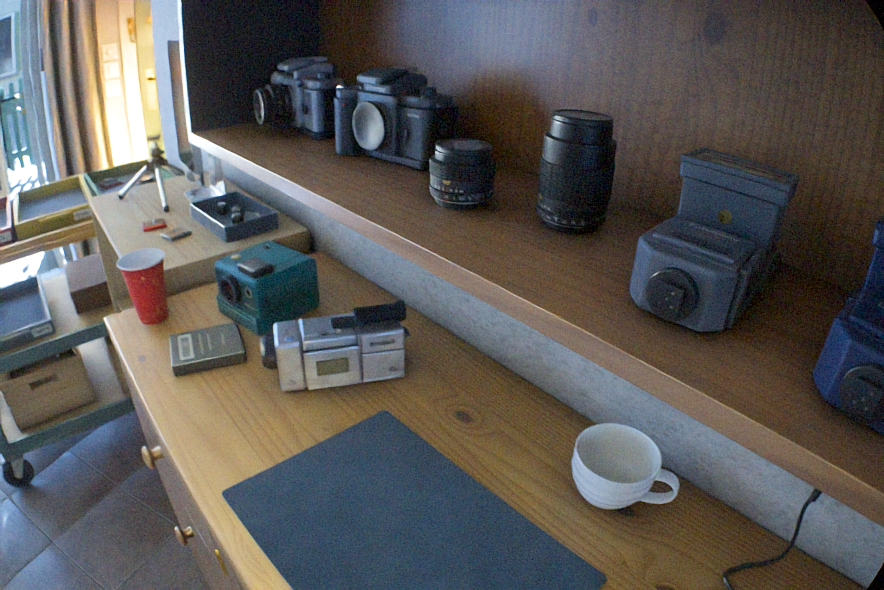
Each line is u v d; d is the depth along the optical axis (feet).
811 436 0.795
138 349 2.604
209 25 2.493
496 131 2.144
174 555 4.544
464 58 2.146
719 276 0.998
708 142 1.497
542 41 1.834
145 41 8.428
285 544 1.667
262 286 2.662
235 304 2.817
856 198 1.193
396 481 1.934
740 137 1.413
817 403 0.871
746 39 1.294
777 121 1.310
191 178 4.041
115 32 7.992
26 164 17.405
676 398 0.955
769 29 1.230
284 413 2.249
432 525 1.764
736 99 1.383
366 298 3.123
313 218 3.674
